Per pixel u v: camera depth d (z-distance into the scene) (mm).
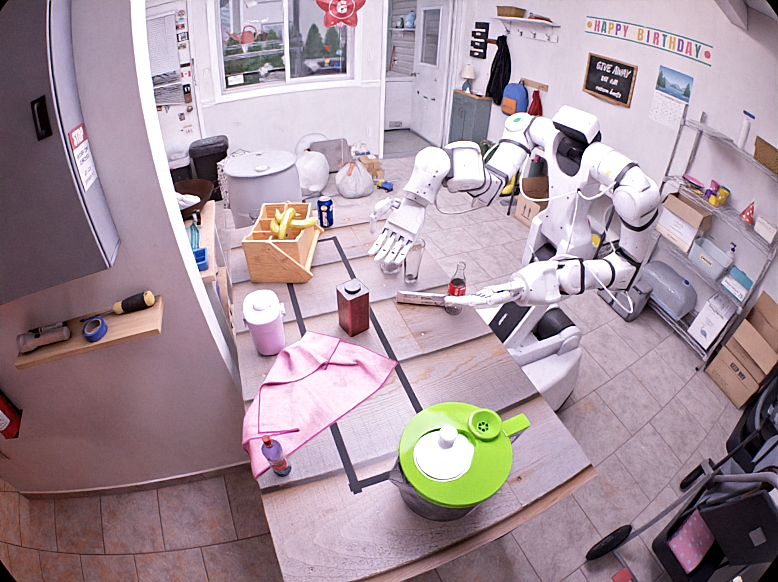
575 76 2472
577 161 880
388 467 694
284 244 1054
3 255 384
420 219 780
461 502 485
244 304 872
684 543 773
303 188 3183
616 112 2238
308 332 984
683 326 2041
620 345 1917
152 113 543
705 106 1502
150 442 993
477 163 747
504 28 2972
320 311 1054
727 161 1488
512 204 3296
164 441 1017
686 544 765
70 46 324
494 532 577
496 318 1326
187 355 847
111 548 893
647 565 900
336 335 983
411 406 816
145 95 492
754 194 1352
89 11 310
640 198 705
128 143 499
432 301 1075
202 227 1347
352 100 3504
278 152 2166
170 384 880
